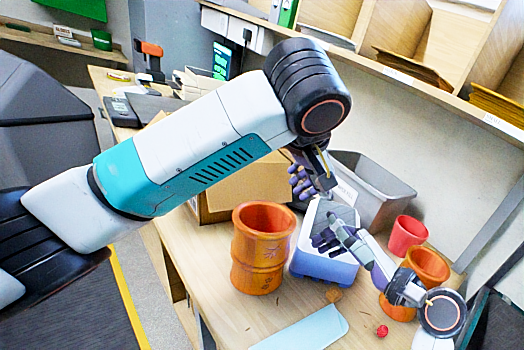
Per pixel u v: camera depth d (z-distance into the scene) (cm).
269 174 49.2
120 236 19.9
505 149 63.4
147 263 117.8
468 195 72.9
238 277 37.4
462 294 82.1
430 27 63.0
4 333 70.8
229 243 45.7
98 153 113.0
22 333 73.3
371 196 63.1
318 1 63.3
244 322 34.9
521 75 53.7
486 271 75.1
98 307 91.6
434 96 45.4
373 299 50.7
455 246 79.6
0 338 69.3
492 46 41.2
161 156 18.0
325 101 19.6
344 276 47.9
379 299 50.9
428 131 75.3
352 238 34.9
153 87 93.8
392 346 43.1
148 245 109.3
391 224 77.3
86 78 127.8
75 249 17.6
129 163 17.8
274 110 19.1
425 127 75.6
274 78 19.3
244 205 35.2
